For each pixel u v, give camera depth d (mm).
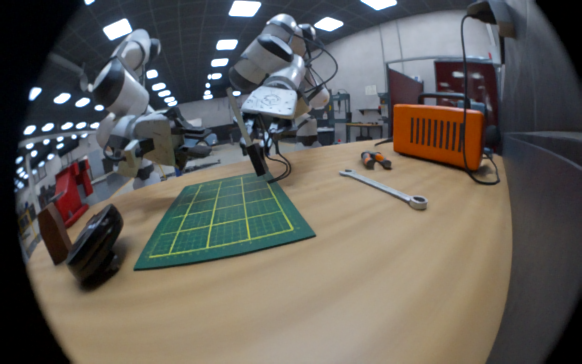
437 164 453
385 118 3975
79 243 77
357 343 84
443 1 1563
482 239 144
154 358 53
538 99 74
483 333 55
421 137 471
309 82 732
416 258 147
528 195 98
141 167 567
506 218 164
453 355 54
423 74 3156
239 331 94
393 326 90
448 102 1804
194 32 2929
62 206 148
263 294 126
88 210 270
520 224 106
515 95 244
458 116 352
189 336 81
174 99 9553
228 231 206
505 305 61
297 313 110
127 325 66
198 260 155
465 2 1200
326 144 6434
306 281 139
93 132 5418
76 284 63
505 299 67
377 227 203
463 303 87
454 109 356
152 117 225
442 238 165
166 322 86
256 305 116
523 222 97
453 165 441
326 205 265
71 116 2437
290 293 127
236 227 214
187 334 82
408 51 3197
